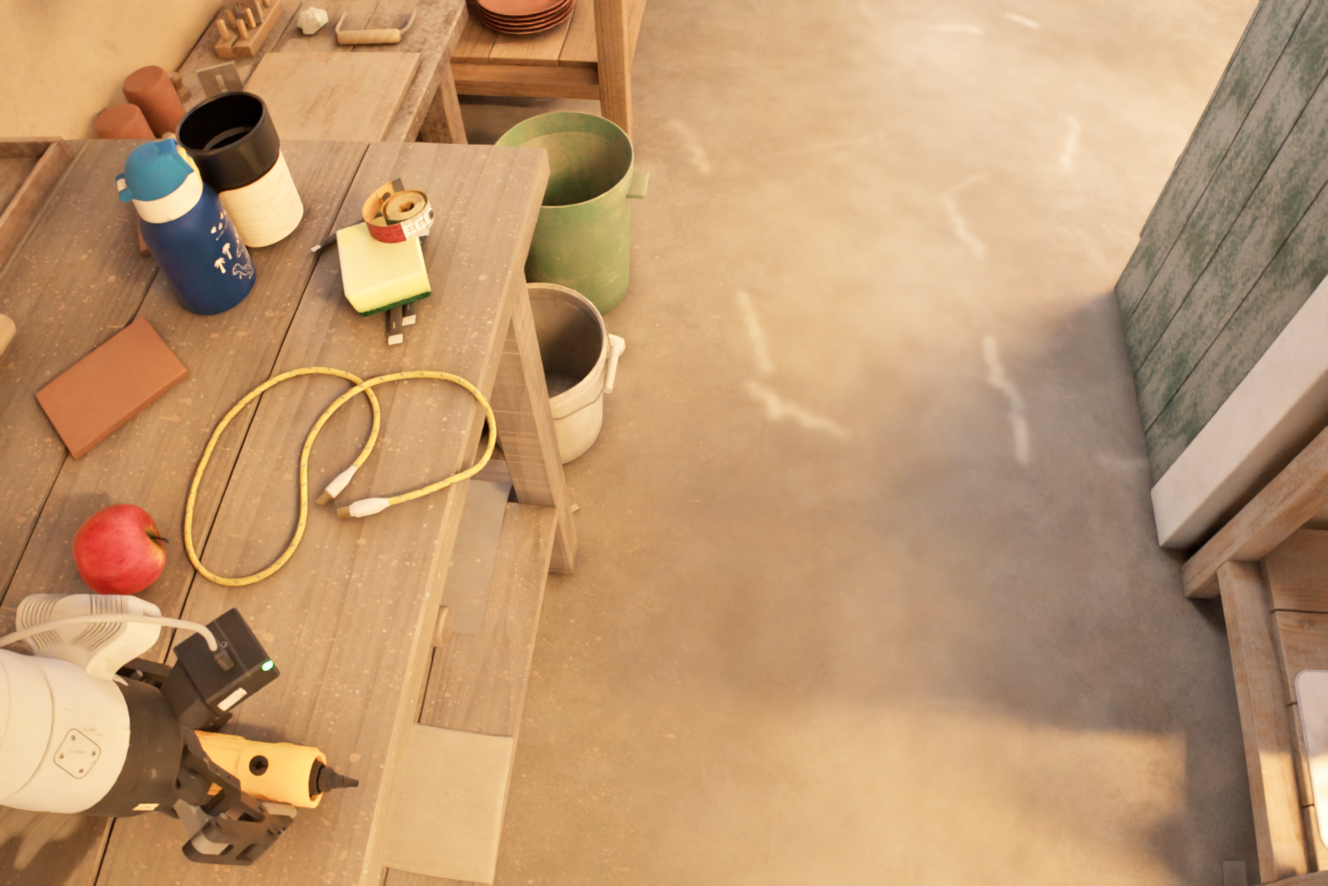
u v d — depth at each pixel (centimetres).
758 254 195.0
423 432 72.2
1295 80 121.9
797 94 224.0
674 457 168.8
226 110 77.0
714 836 134.0
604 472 167.1
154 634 43.3
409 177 87.7
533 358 109.8
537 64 194.9
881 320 185.8
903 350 181.8
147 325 77.2
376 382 73.9
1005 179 208.8
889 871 130.9
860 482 166.1
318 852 55.4
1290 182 123.5
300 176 88.1
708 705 144.8
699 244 196.5
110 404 72.7
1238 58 138.9
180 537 67.2
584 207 156.4
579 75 193.3
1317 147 116.5
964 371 179.2
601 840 133.6
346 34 134.2
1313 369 114.8
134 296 80.1
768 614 152.9
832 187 206.2
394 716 60.3
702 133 215.7
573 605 153.7
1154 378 168.6
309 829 56.2
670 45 234.7
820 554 158.6
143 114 118.8
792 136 215.4
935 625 151.7
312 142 90.8
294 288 80.3
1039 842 132.5
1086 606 153.1
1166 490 157.8
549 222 158.3
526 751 140.7
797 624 152.0
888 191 205.7
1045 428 172.3
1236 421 135.0
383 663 62.3
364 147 90.3
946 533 160.7
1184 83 232.2
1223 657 147.5
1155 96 228.4
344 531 67.6
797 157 211.4
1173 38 243.9
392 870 108.1
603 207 158.9
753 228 199.1
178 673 46.5
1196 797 135.2
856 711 144.1
